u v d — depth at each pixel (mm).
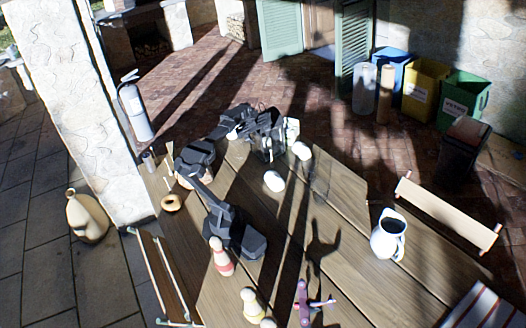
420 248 856
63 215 2114
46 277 1593
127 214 1891
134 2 4881
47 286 1531
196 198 1245
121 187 1792
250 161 1419
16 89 3978
